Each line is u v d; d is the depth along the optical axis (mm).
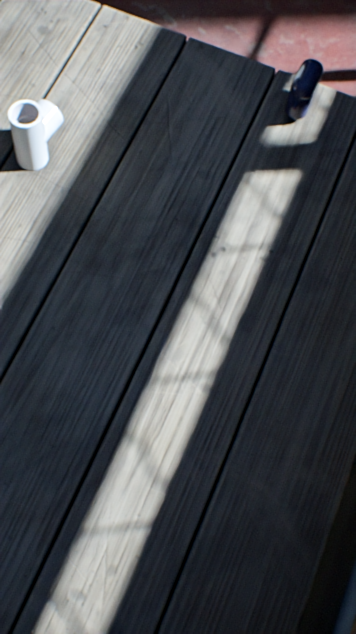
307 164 846
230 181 832
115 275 781
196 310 770
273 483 705
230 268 790
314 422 730
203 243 800
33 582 666
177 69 889
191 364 747
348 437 726
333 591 988
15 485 693
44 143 801
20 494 690
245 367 749
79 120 854
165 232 803
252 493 701
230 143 852
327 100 882
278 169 841
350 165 848
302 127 865
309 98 830
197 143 850
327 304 780
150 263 788
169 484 700
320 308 778
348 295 785
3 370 736
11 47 889
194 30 1934
